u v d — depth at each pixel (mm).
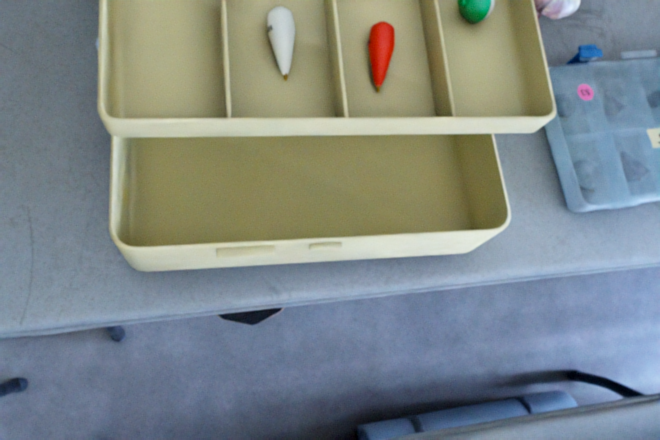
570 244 637
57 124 564
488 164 539
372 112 414
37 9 593
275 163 569
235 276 557
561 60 705
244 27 413
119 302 530
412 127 395
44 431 1136
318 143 586
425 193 589
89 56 589
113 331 1087
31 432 1131
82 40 593
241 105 396
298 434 1225
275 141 578
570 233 641
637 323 1453
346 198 570
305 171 572
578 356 1398
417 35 440
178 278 546
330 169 578
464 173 592
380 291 588
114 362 1194
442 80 408
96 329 1205
